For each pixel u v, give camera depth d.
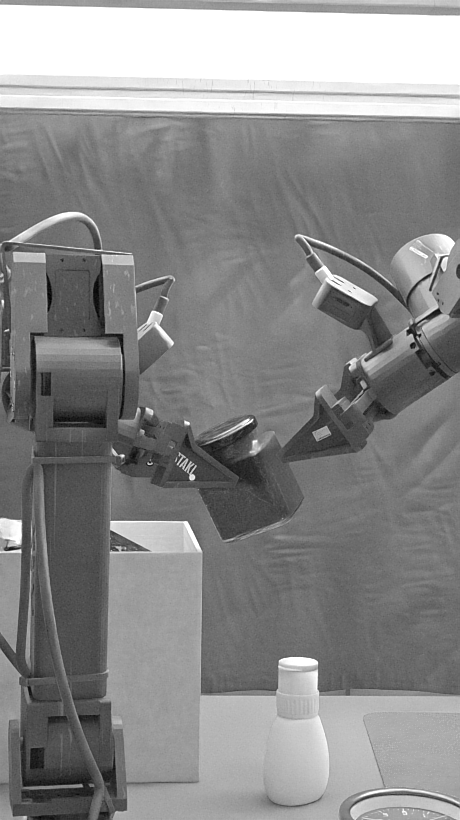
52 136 1.685
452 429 1.707
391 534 1.727
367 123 1.706
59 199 1.687
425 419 1.714
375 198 1.710
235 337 1.702
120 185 1.696
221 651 1.708
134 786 1.337
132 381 1.006
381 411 1.284
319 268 1.270
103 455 1.012
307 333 1.700
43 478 0.993
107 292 1.022
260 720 1.583
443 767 1.401
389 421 1.721
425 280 1.256
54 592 1.017
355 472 1.726
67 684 0.965
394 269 1.288
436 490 1.713
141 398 1.712
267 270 1.703
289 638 1.714
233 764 1.413
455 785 1.343
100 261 1.041
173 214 1.696
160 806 1.279
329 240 1.705
